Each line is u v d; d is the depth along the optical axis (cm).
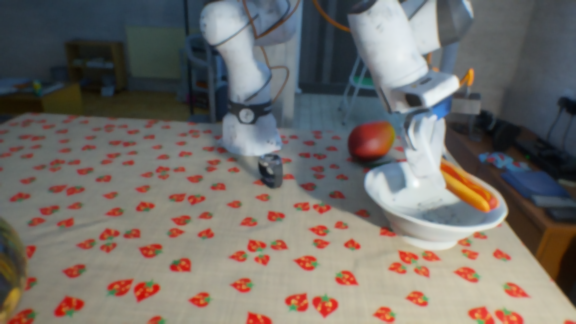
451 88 55.0
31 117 123.5
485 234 73.9
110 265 61.4
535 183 120.7
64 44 447.7
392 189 79.2
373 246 69.1
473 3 182.8
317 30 479.9
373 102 488.1
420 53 65.5
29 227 69.6
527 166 137.2
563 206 109.9
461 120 207.3
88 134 112.2
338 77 504.3
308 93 513.4
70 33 469.1
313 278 60.8
